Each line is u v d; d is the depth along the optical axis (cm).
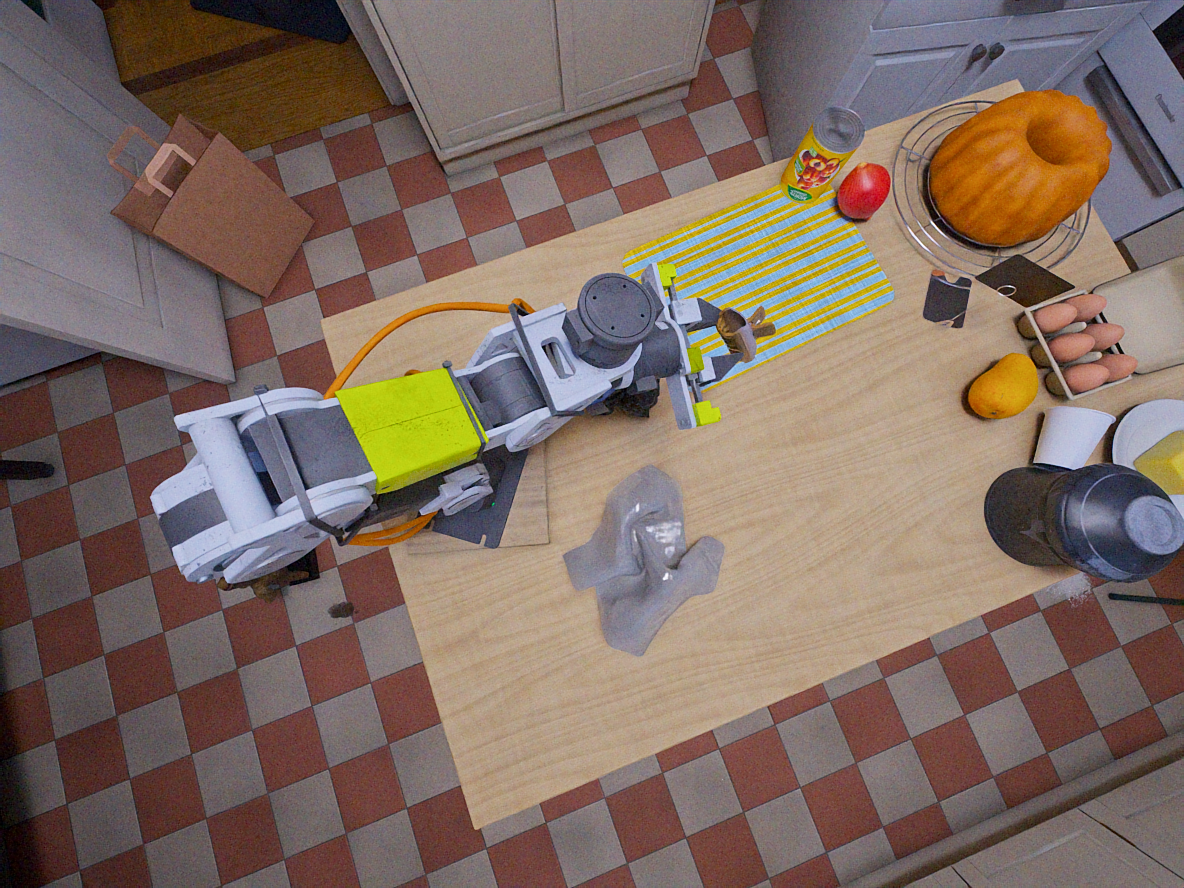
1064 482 50.1
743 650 55.9
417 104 118.2
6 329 113.8
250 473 20.5
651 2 116.1
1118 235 136.2
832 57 113.0
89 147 111.4
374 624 127.8
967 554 57.8
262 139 149.8
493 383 30.2
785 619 56.5
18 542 130.3
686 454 59.4
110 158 100.9
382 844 119.6
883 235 64.3
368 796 121.3
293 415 22.6
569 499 58.4
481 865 119.1
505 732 54.3
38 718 123.5
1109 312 61.0
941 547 57.9
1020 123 54.2
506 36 112.6
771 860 119.8
